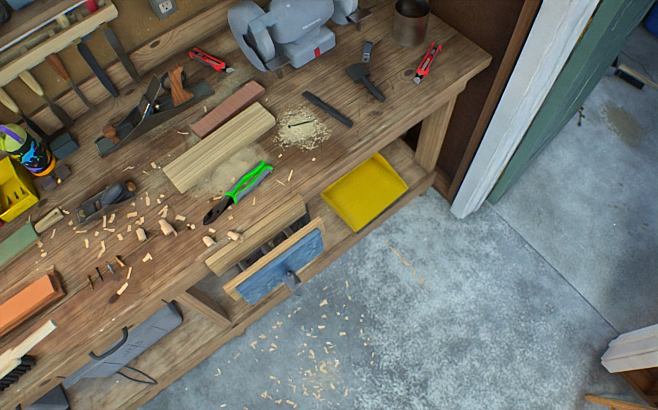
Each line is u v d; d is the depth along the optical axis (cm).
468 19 127.7
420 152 173.5
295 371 168.8
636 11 124.1
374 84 113.4
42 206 102.8
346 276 185.2
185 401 165.2
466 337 170.6
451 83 112.3
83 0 76.8
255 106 108.2
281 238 154.9
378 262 187.1
